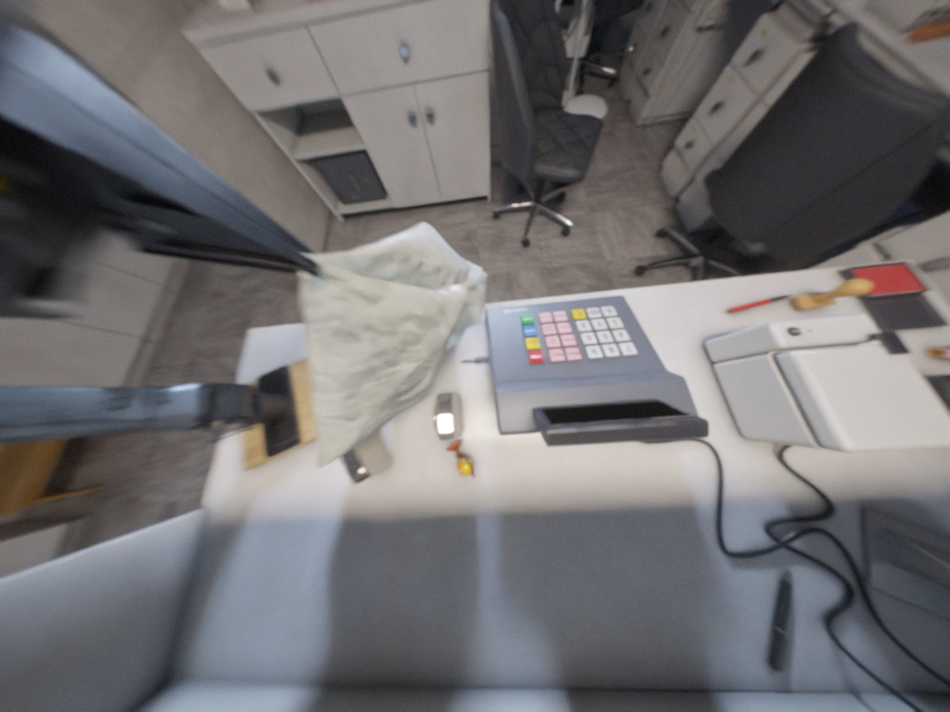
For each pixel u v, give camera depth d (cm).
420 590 35.7
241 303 152.8
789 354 30.7
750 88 97.9
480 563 36.0
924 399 27.0
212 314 152.3
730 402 38.7
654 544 34.7
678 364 42.6
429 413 44.2
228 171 101.6
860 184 58.5
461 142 120.2
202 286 161.1
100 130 7.4
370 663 33.6
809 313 43.2
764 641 30.5
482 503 38.6
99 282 124.9
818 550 32.8
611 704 29.0
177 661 35.8
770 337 32.5
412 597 35.5
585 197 153.1
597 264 136.1
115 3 72.5
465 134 116.9
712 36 128.2
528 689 31.2
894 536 32.1
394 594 35.9
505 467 40.0
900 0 64.3
